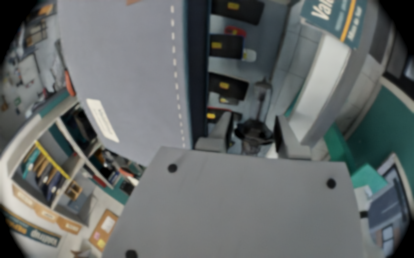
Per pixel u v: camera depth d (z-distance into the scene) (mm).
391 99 344
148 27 78
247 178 66
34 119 579
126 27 80
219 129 112
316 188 53
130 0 60
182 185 68
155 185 70
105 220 1333
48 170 682
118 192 1682
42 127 602
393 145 329
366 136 635
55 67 485
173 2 61
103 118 188
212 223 52
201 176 71
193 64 122
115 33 85
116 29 82
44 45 1177
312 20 56
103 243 1098
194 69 126
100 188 1651
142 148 204
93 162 1561
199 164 77
